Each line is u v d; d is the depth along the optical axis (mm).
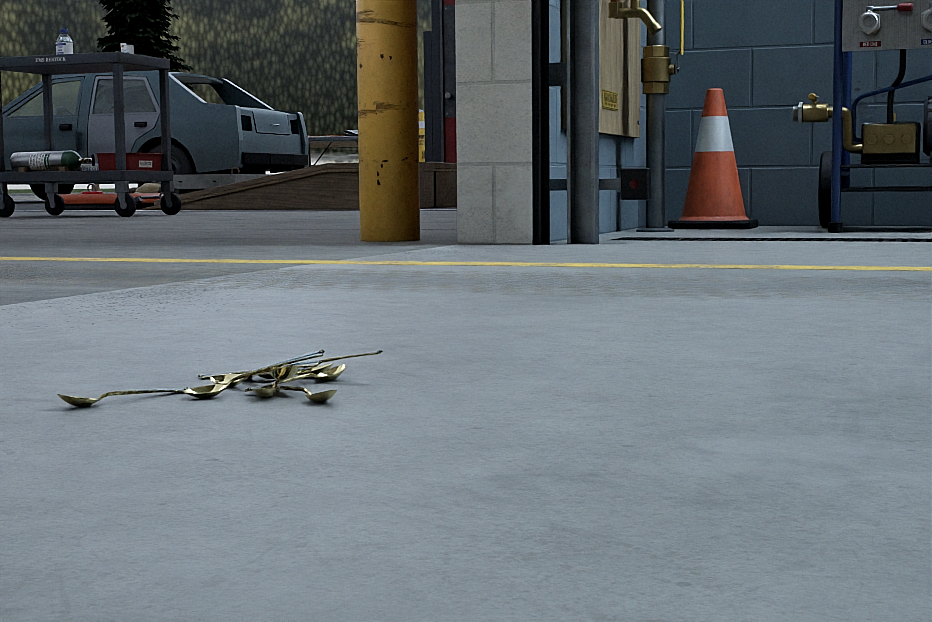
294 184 8617
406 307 1674
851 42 3894
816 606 482
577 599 493
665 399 945
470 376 1068
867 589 501
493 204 3370
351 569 534
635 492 662
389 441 800
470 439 804
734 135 4597
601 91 3891
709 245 3230
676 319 1495
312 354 1003
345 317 1555
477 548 563
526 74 3308
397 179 3617
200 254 3040
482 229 3386
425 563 542
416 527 599
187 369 1125
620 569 531
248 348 1267
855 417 866
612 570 529
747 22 4545
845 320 1467
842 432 815
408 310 1634
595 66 3316
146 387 1026
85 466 737
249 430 841
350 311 1628
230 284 2098
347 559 549
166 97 7328
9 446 796
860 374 1057
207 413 905
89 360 1190
